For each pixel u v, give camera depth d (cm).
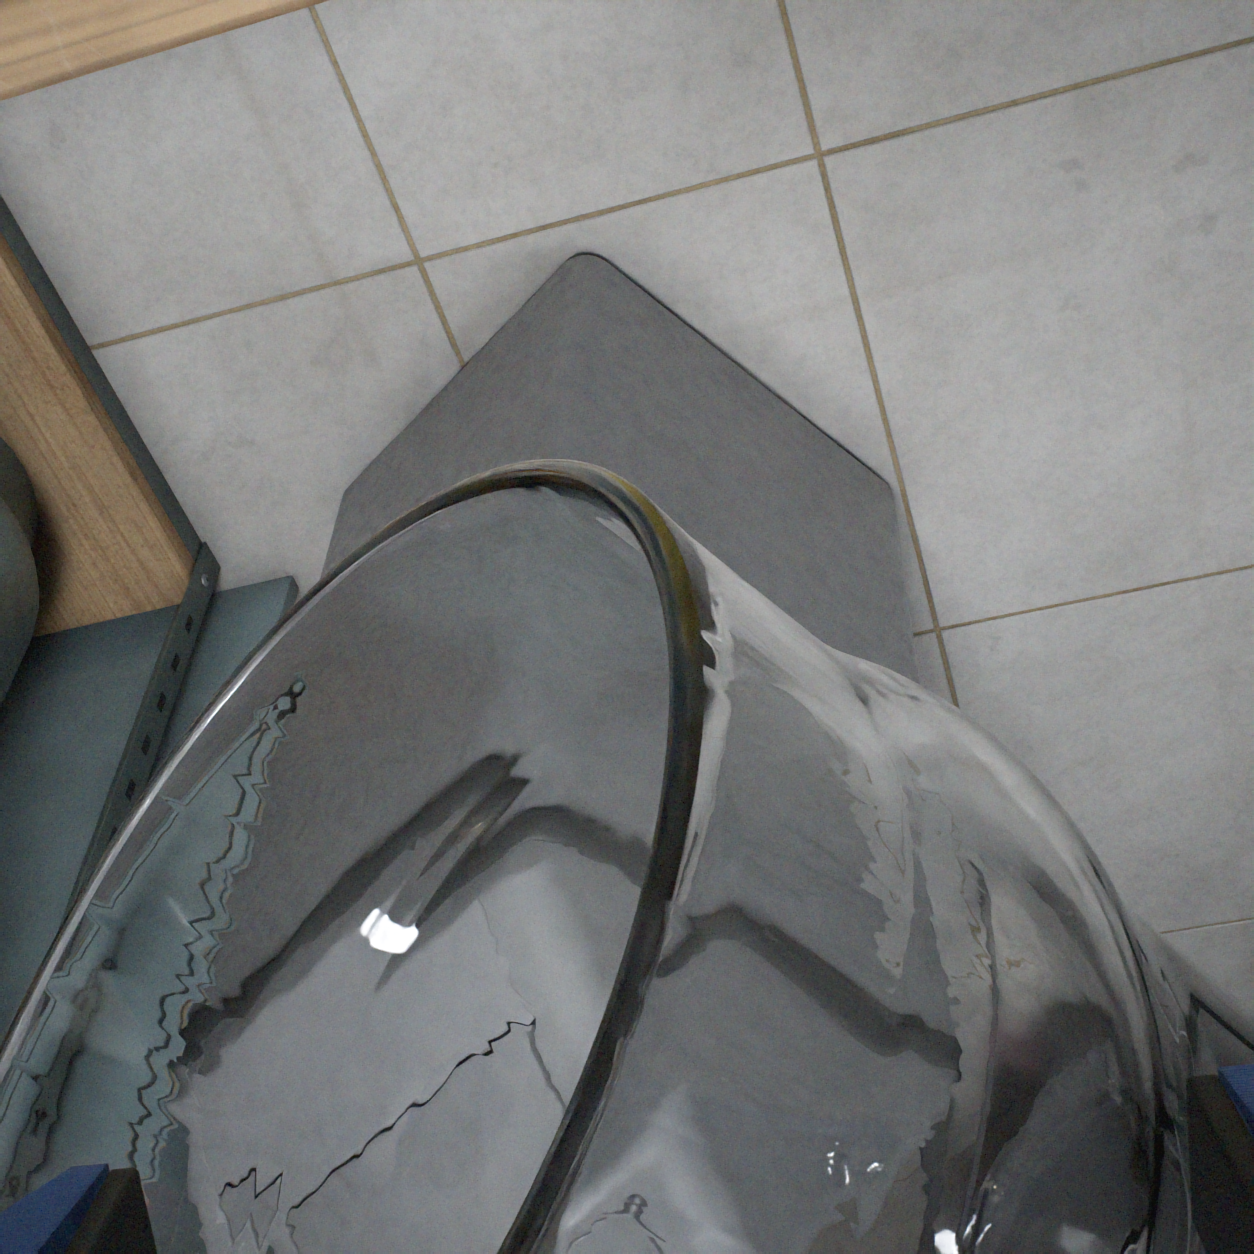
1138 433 146.9
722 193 134.1
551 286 136.0
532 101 129.9
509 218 136.2
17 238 137.6
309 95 130.3
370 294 141.1
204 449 151.8
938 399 145.5
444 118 131.0
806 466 139.6
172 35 35.1
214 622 158.4
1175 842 179.3
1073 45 125.5
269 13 34.8
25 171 135.3
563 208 135.5
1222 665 163.3
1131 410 145.4
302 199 135.9
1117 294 138.4
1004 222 134.7
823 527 134.8
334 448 151.2
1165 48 125.4
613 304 132.6
